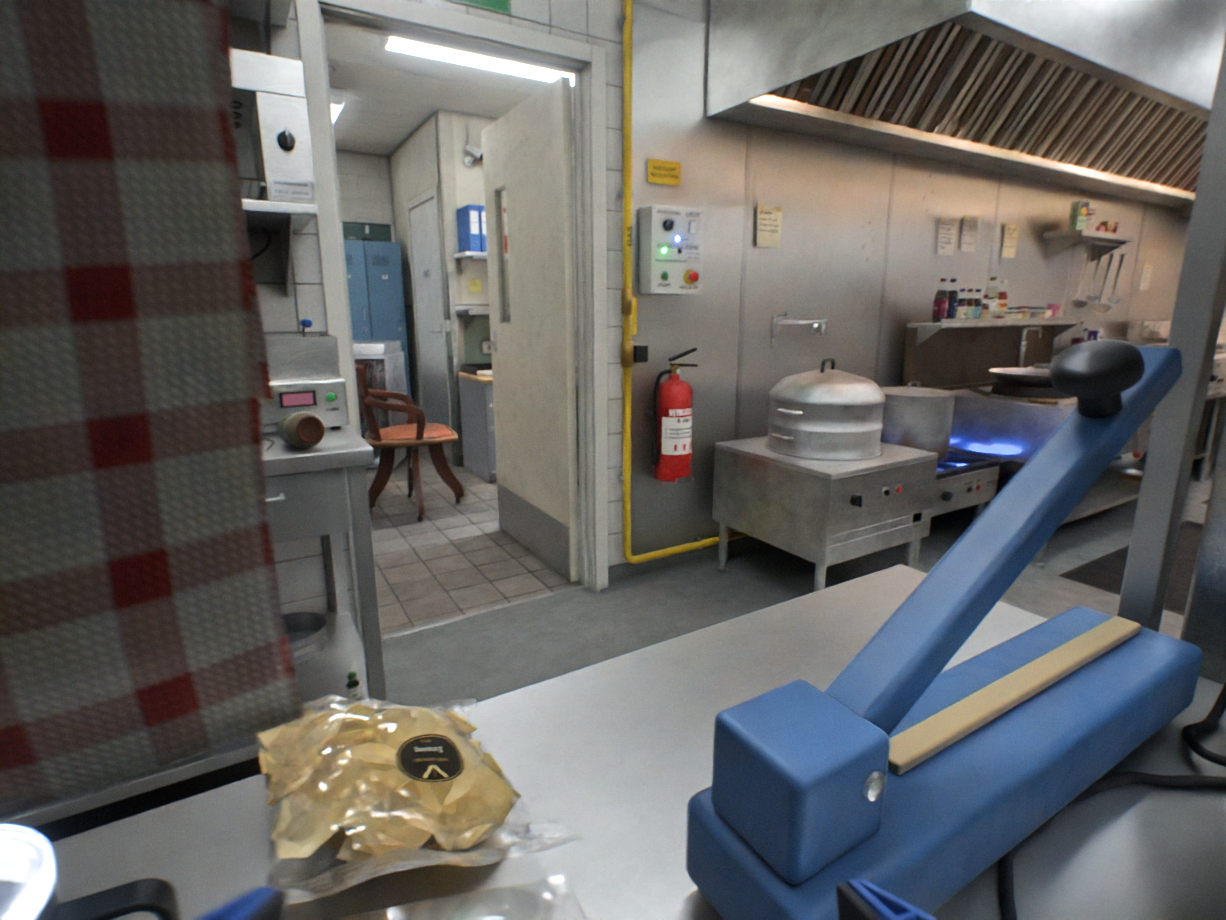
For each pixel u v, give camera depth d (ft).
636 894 1.144
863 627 2.101
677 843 1.253
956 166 11.508
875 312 11.100
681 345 9.051
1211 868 1.194
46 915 0.726
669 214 8.152
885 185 10.633
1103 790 1.374
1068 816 1.317
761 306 9.700
